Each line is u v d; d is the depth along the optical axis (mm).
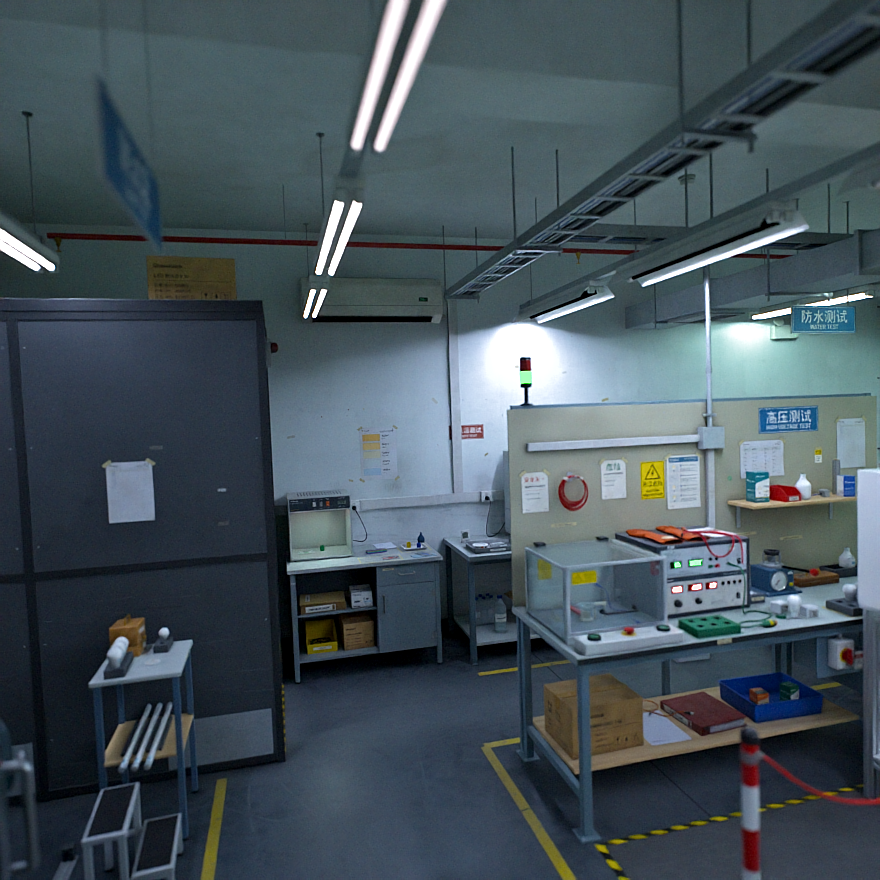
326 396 4928
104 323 3082
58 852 2727
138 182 1469
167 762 3235
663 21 2040
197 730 3263
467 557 4521
